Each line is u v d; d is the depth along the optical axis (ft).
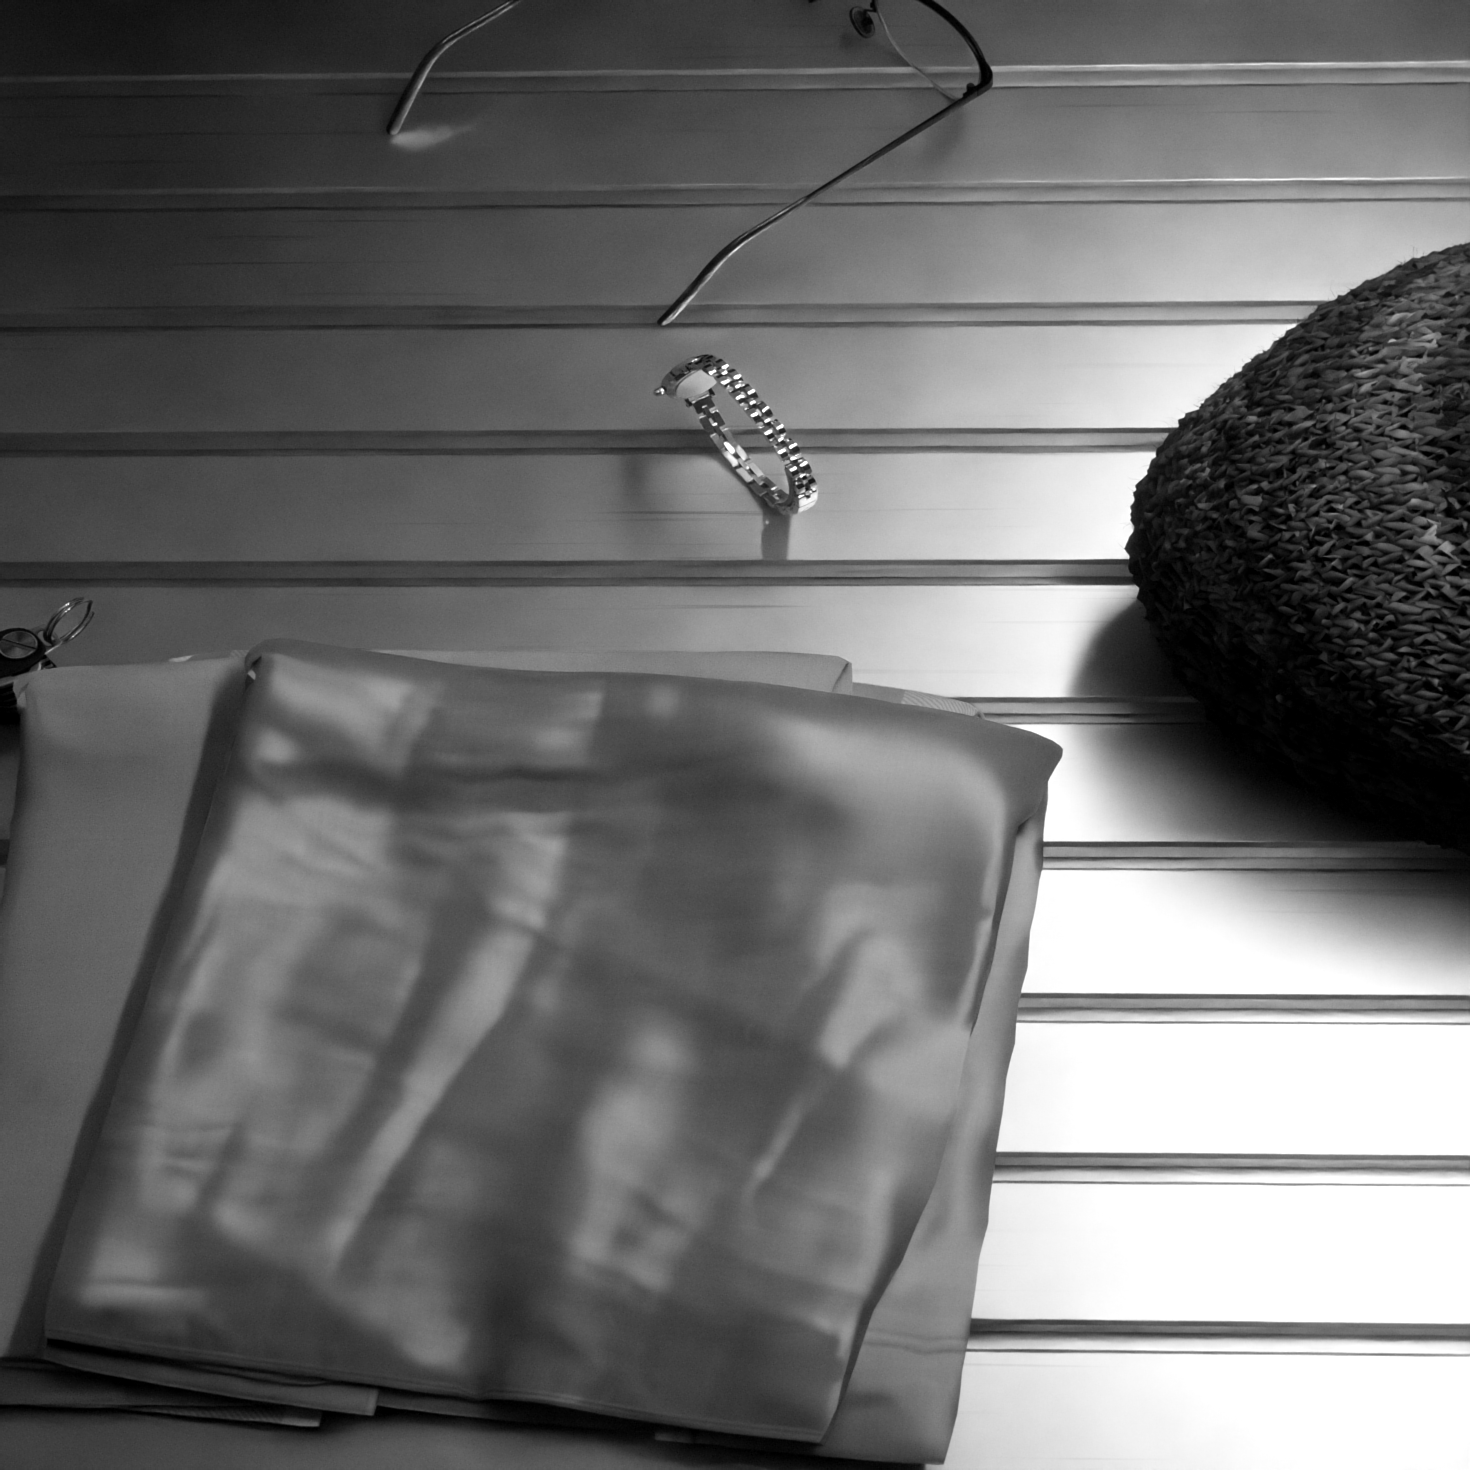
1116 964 3.174
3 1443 2.997
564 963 3.140
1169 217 3.600
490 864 3.188
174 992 3.081
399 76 3.750
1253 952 3.174
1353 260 3.561
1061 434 3.480
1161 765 3.276
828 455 3.472
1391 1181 3.096
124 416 3.538
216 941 3.115
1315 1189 3.055
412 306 3.590
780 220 3.623
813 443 3.511
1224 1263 3.025
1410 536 2.839
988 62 3.716
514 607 3.399
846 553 3.412
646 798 3.183
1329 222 3.587
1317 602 2.896
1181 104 3.674
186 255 3.638
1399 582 2.853
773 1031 3.053
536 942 3.152
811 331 3.549
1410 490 2.836
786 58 3.733
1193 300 3.545
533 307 3.584
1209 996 3.157
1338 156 3.629
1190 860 3.267
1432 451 2.834
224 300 3.606
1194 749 3.283
